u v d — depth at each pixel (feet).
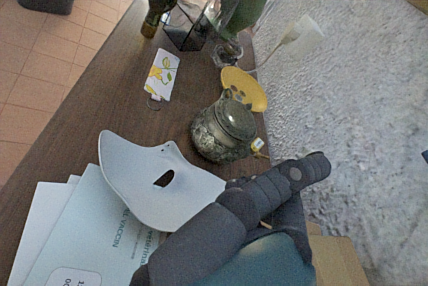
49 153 0.856
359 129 1.198
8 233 0.677
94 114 1.049
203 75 1.749
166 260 0.254
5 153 2.992
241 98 1.826
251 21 2.141
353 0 1.588
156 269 0.250
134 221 0.857
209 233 0.271
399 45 1.174
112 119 1.088
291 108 1.750
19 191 0.745
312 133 1.472
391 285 0.856
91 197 0.819
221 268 0.251
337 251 0.748
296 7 2.253
